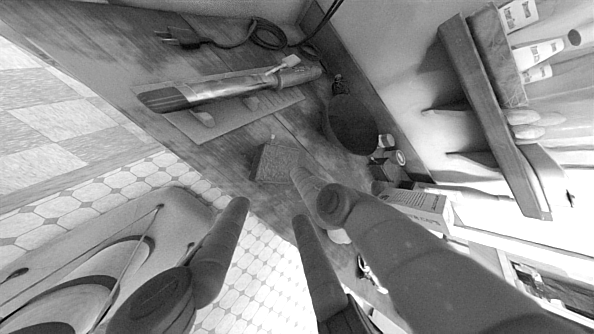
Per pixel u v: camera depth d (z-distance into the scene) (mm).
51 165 539
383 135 352
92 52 118
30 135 531
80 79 111
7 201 472
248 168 167
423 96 284
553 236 330
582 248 311
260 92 202
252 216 897
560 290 1851
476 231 446
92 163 595
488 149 283
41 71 584
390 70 285
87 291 298
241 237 832
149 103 100
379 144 353
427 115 296
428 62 244
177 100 110
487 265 947
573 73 175
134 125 700
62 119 582
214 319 677
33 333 218
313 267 52
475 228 454
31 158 519
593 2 143
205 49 176
